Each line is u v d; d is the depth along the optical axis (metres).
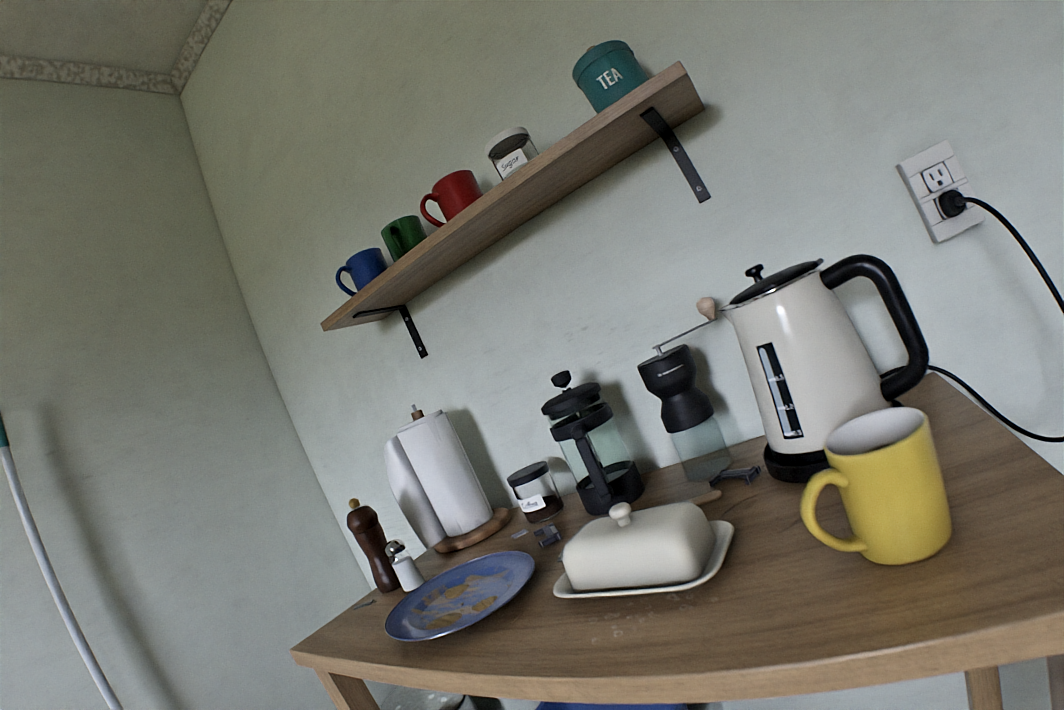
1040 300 0.397
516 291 0.863
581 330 0.806
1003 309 0.429
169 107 1.409
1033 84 0.349
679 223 0.676
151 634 0.862
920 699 0.538
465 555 0.781
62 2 0.922
